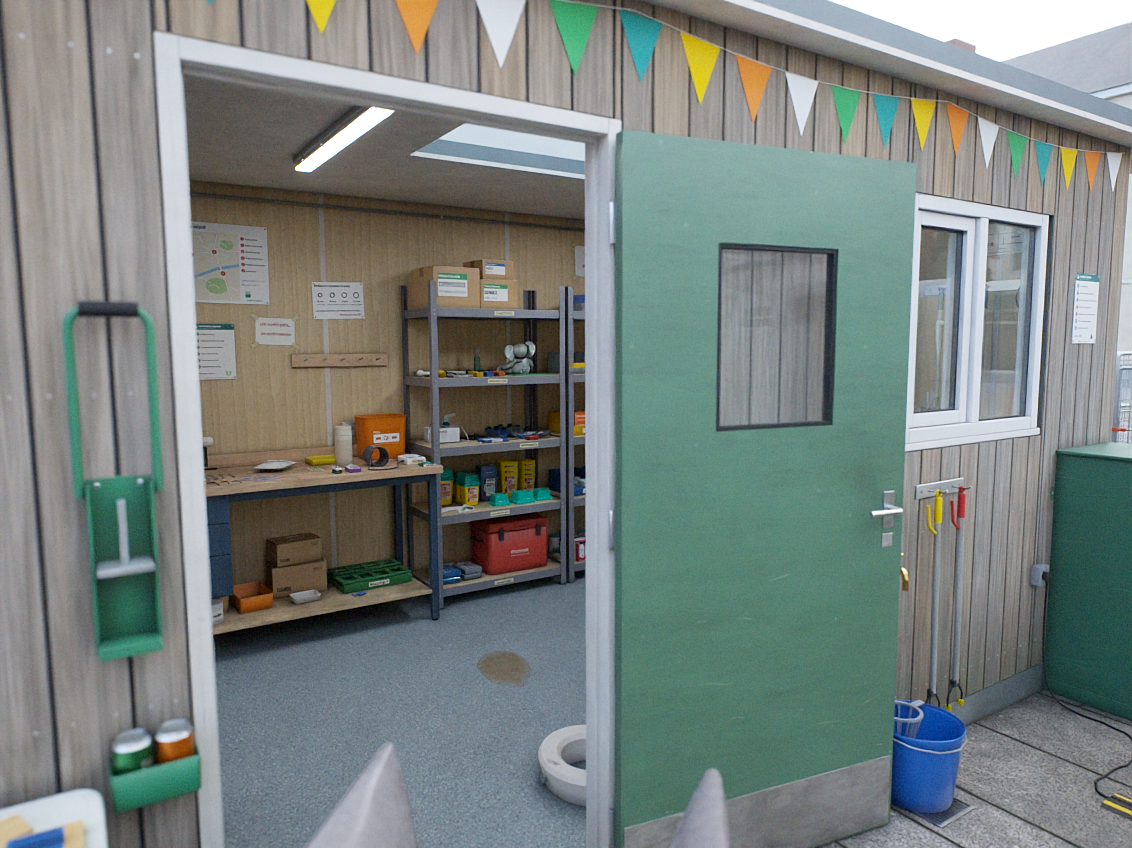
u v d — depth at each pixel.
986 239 2.890
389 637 4.072
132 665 1.453
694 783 2.146
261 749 2.946
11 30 1.271
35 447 1.342
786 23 2.089
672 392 2.001
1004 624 3.192
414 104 1.685
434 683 3.514
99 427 1.387
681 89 2.039
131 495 1.423
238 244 4.158
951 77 2.520
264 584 4.386
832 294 2.180
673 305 1.978
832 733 2.329
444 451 4.435
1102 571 3.189
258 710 3.262
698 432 2.043
